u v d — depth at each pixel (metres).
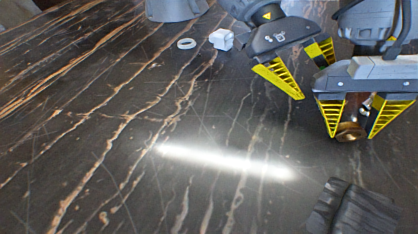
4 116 0.484
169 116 0.444
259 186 0.328
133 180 0.351
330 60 0.370
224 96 0.473
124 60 0.609
